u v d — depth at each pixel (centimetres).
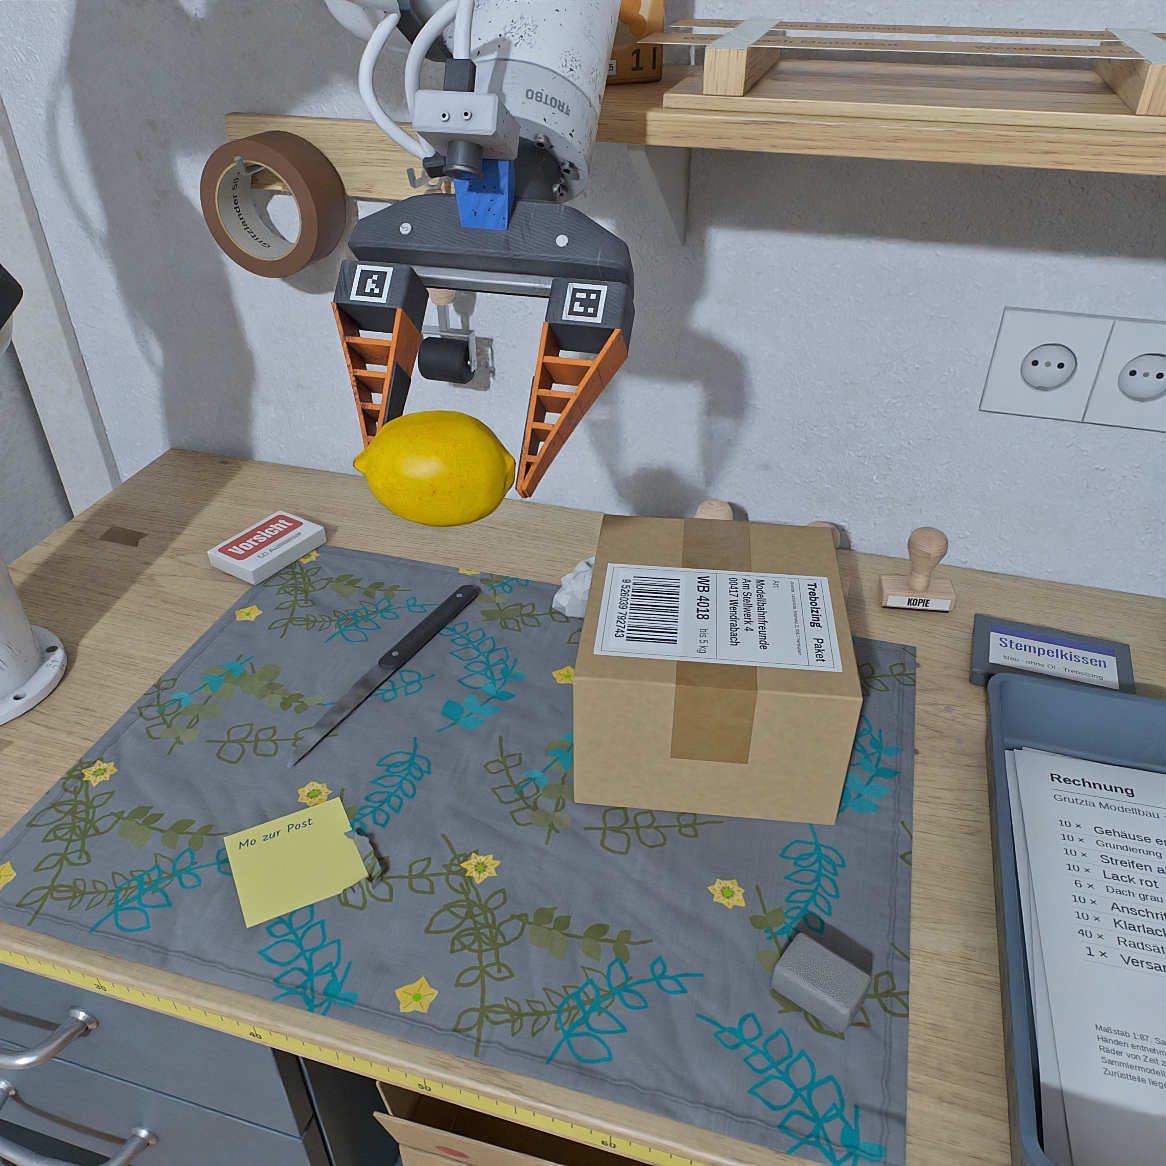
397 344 45.6
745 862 60.3
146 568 87.0
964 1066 49.9
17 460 108.6
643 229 80.1
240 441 105.0
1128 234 70.3
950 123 53.3
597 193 79.5
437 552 89.1
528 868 59.9
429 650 77.3
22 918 57.0
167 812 63.6
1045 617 81.0
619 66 63.5
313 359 96.5
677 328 83.9
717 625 61.8
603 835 62.0
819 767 59.7
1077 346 74.6
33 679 73.0
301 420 101.1
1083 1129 46.5
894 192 73.2
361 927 56.5
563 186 48.9
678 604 63.6
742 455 88.9
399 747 68.5
